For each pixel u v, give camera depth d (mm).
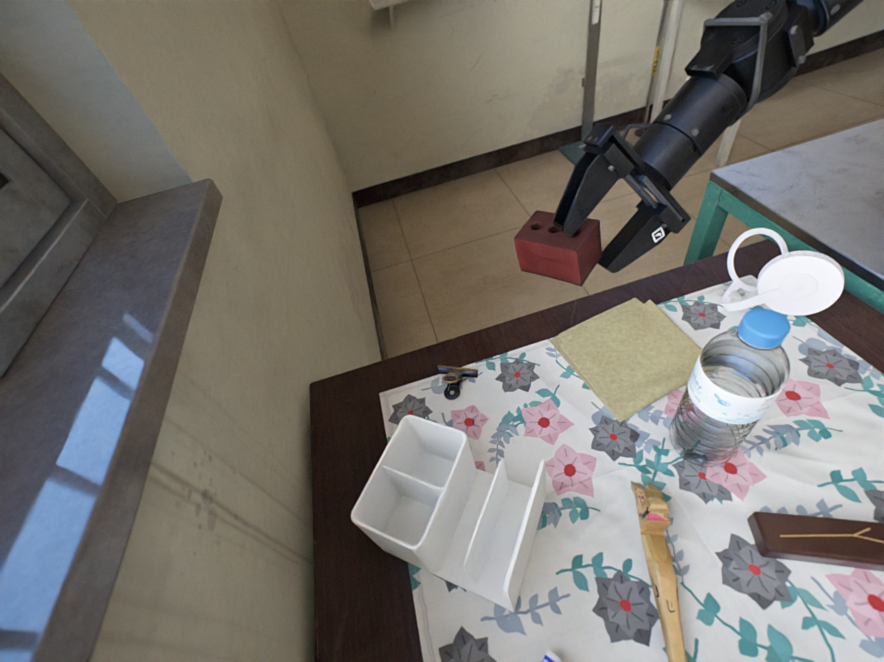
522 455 431
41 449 221
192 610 255
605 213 1902
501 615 342
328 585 381
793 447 391
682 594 332
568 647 322
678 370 458
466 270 1802
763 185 643
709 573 338
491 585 353
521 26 1914
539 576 356
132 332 275
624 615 329
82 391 245
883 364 431
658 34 1993
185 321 303
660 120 394
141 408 235
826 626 309
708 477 385
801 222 575
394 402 502
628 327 511
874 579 322
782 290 472
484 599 352
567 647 322
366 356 1143
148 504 246
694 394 338
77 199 384
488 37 1910
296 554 403
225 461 334
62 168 368
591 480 402
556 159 2304
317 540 409
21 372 266
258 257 551
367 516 358
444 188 2302
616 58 2118
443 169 2288
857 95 2186
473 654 329
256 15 1089
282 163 855
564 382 480
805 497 363
